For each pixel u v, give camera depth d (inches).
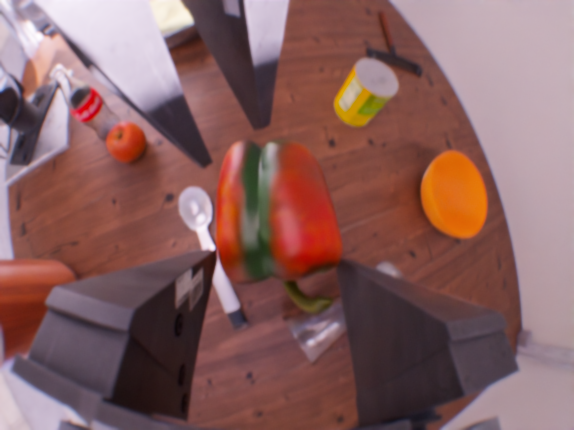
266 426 12.41
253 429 12.23
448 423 14.47
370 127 16.55
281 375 13.17
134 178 13.30
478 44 14.18
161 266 3.01
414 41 19.53
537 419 8.25
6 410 20.75
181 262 3.42
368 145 16.28
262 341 13.32
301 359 13.52
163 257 13.03
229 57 3.36
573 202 10.69
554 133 10.94
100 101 10.28
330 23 17.75
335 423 13.14
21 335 5.44
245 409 12.42
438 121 18.06
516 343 16.99
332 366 13.76
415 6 17.98
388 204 15.90
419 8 17.70
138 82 2.08
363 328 3.69
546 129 11.56
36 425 26.60
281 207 4.52
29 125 10.43
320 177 5.14
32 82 12.19
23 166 10.87
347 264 4.91
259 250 4.70
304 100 15.94
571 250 11.39
